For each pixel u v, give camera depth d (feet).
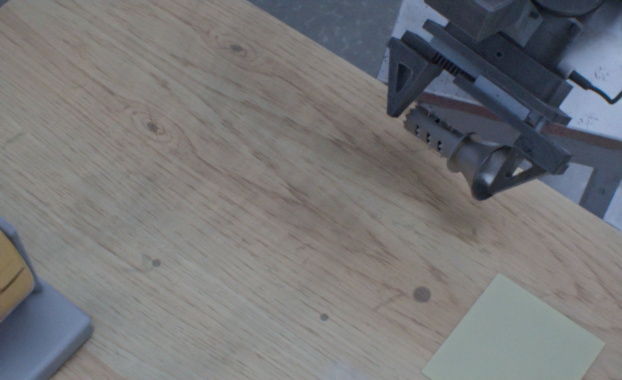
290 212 2.521
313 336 2.357
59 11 2.842
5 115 2.662
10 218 2.506
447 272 2.441
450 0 1.916
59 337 2.264
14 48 2.775
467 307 2.396
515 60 2.211
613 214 5.953
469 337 2.354
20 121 2.653
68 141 2.622
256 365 2.320
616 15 2.992
